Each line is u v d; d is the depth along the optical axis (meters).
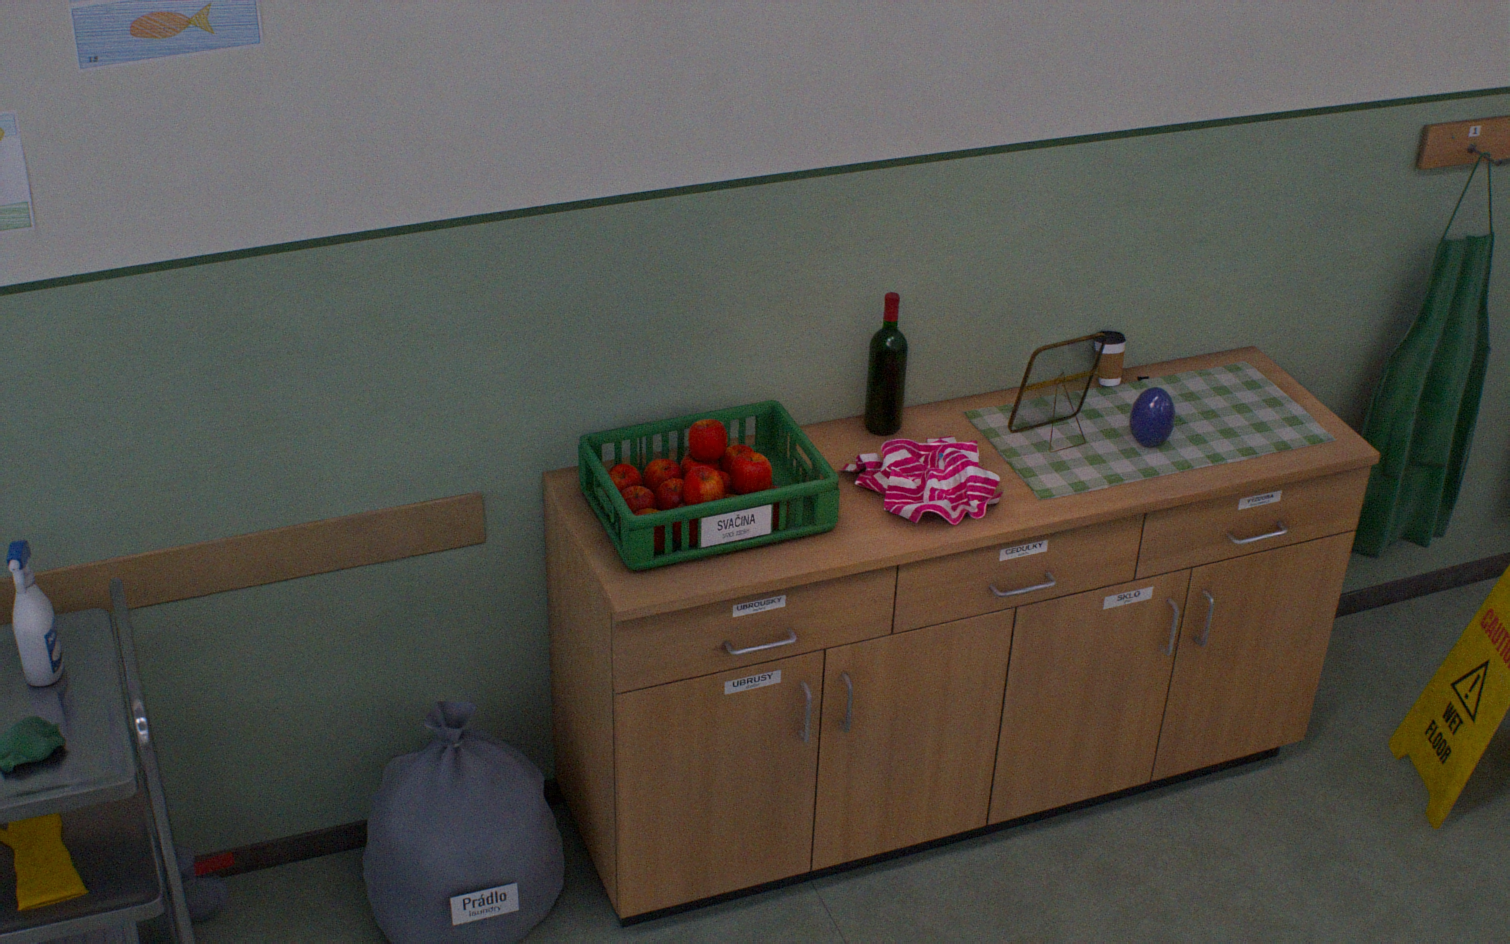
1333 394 4.375
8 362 3.182
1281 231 4.055
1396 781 4.284
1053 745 3.965
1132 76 3.704
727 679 3.536
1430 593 4.889
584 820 3.915
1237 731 4.168
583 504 3.608
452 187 3.316
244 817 3.884
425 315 3.430
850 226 3.656
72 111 2.998
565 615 3.729
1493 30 3.973
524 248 3.431
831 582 3.501
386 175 3.259
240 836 3.906
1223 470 3.767
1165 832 4.135
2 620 3.431
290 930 3.823
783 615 3.502
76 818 3.342
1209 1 3.675
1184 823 4.160
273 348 3.354
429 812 3.629
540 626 3.898
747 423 3.815
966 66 3.559
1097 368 4.012
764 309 3.686
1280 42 3.789
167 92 3.040
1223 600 3.920
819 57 3.439
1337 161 4.008
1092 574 3.737
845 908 3.928
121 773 3.035
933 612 3.635
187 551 3.499
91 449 3.326
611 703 3.497
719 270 3.603
